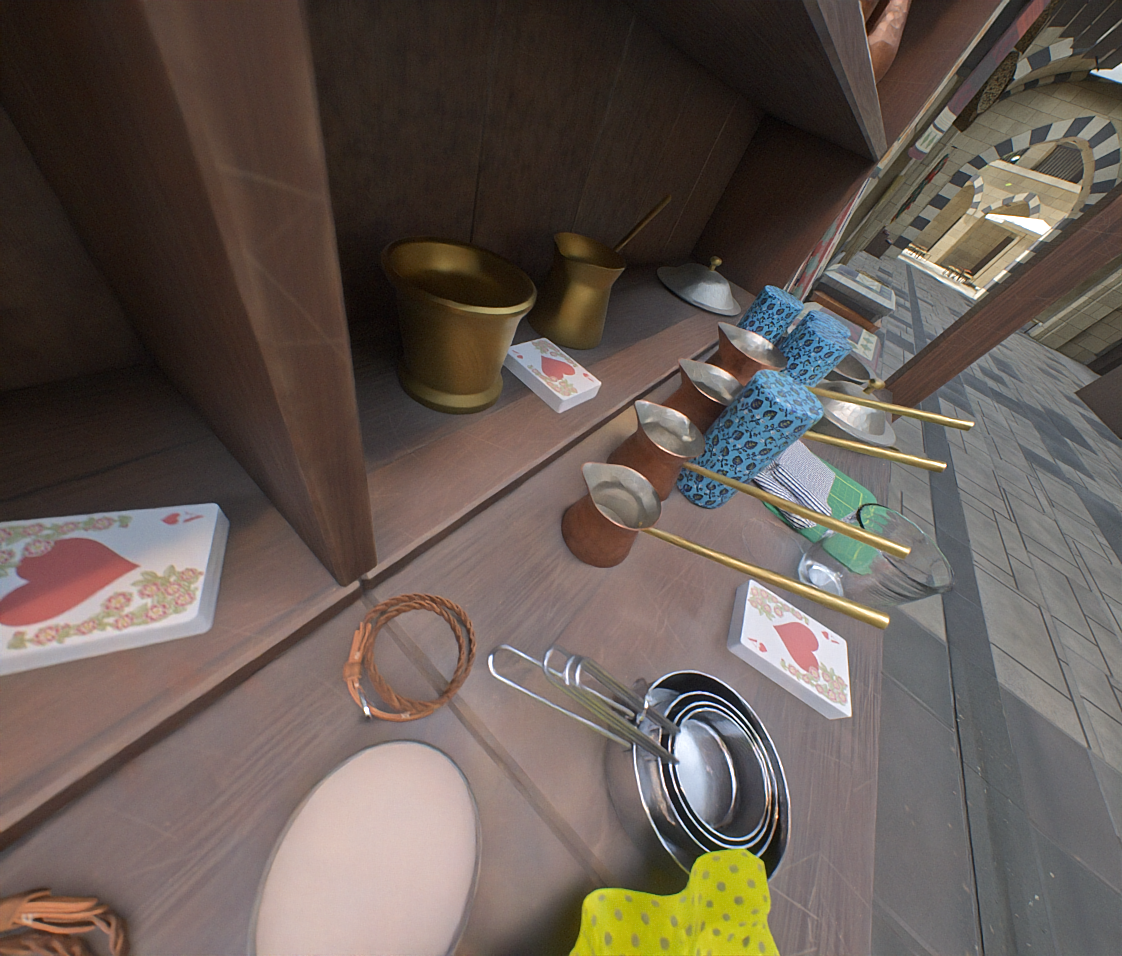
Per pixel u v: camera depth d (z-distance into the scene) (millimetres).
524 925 163
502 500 306
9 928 122
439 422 301
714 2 221
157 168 77
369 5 223
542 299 424
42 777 132
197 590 167
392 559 220
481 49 283
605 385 413
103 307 222
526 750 203
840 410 536
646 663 255
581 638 252
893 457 328
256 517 210
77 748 138
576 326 423
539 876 174
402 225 325
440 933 139
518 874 172
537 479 333
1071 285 609
